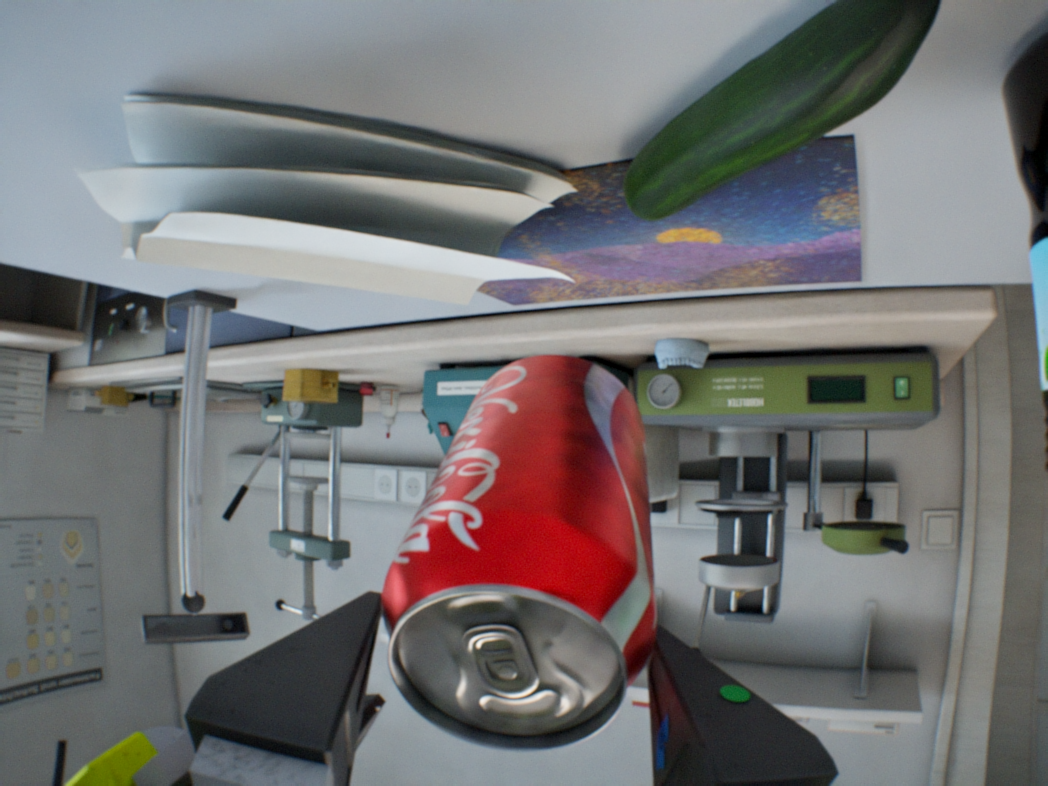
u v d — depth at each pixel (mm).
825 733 1173
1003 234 363
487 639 123
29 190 320
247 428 2174
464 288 446
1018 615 1154
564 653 123
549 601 114
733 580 924
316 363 1137
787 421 833
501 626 121
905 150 275
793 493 1223
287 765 89
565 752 1470
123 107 230
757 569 920
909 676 1064
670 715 127
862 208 360
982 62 190
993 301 567
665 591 1397
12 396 1615
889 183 318
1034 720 1107
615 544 130
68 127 252
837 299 657
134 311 1468
